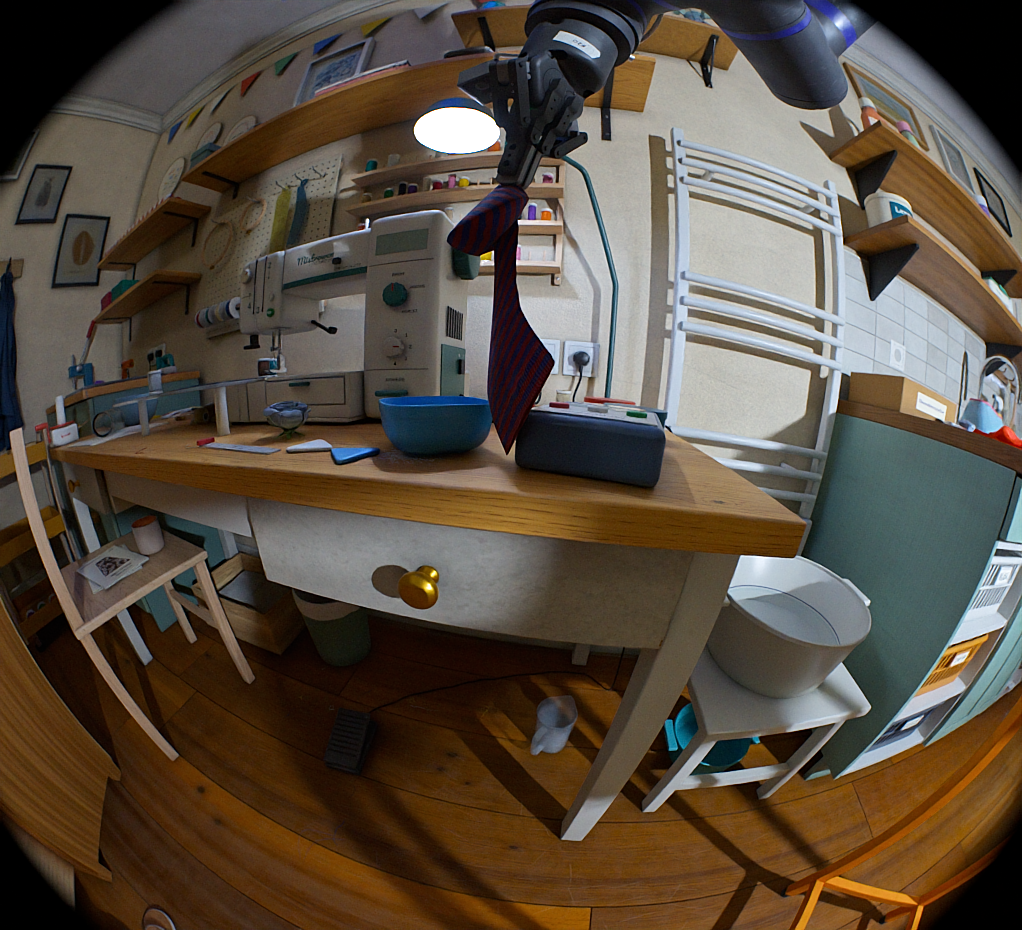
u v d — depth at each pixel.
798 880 0.256
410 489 0.228
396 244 0.365
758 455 0.789
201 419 0.494
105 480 0.384
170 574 0.536
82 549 0.823
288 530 0.287
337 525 0.274
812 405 0.711
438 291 0.391
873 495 0.540
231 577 1.084
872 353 0.604
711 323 0.703
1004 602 0.228
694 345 0.731
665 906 0.312
